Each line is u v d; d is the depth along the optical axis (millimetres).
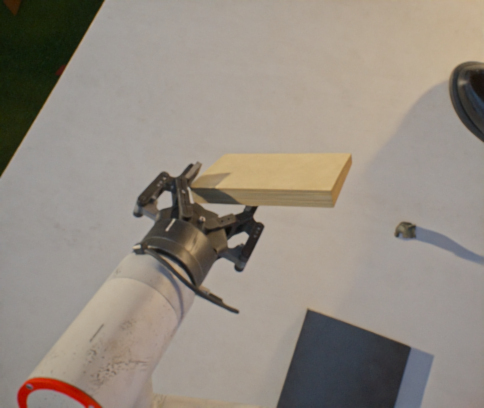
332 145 899
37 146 906
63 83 918
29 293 878
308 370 848
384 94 908
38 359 866
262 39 922
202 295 494
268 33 923
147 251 496
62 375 396
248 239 591
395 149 896
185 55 921
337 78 912
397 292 869
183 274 500
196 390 856
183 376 859
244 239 883
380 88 909
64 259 884
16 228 891
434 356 857
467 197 885
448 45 916
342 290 871
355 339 852
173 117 909
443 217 882
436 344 859
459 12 922
